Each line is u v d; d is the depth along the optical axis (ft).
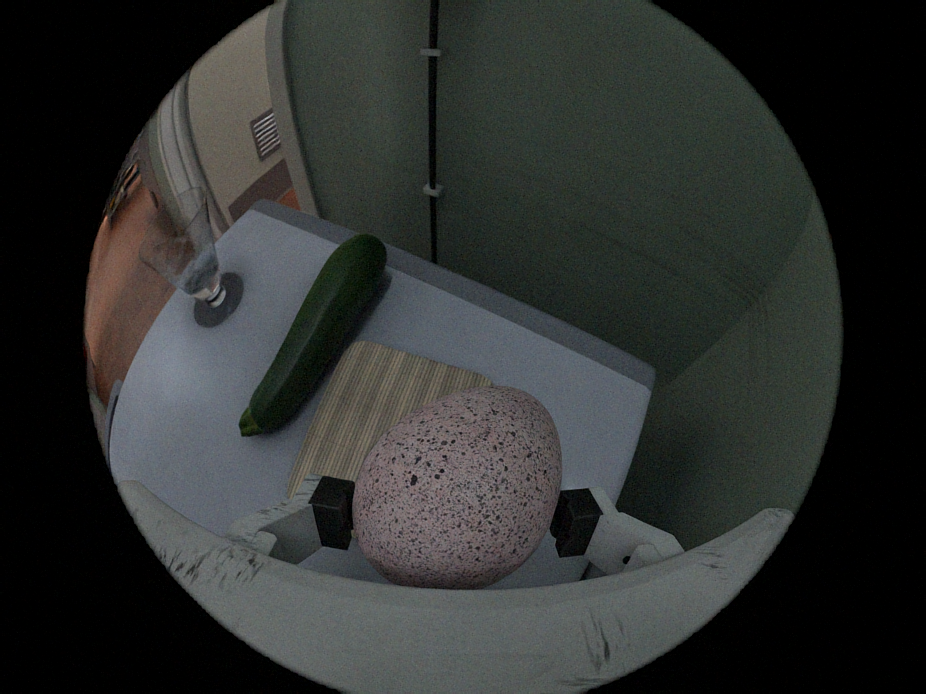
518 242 1.508
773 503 0.439
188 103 2.229
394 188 1.592
